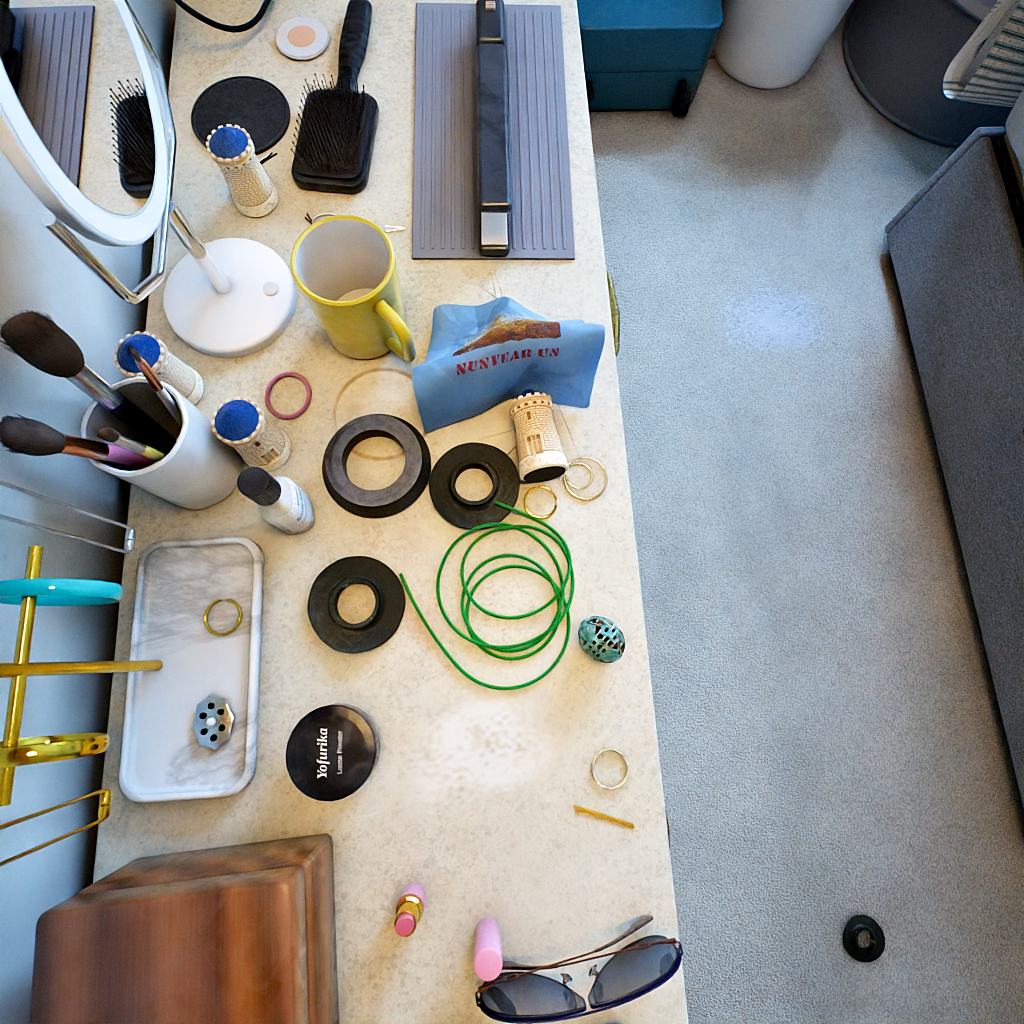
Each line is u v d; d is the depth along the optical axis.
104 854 0.444
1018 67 1.053
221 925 0.349
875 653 1.254
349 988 0.429
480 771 0.467
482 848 0.454
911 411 1.390
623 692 0.484
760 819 1.169
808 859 1.155
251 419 0.454
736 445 1.354
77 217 0.326
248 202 0.560
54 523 0.440
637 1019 0.431
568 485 0.525
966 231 1.217
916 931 1.132
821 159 1.552
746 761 1.194
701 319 1.428
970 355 1.221
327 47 0.630
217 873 0.383
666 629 1.251
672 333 1.417
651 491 1.322
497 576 0.503
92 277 0.498
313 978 0.377
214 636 0.477
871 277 1.472
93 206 0.340
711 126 1.566
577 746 0.473
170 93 0.609
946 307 1.277
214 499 0.499
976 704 1.236
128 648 0.479
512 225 0.582
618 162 1.528
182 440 0.418
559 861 0.453
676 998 0.435
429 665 0.484
